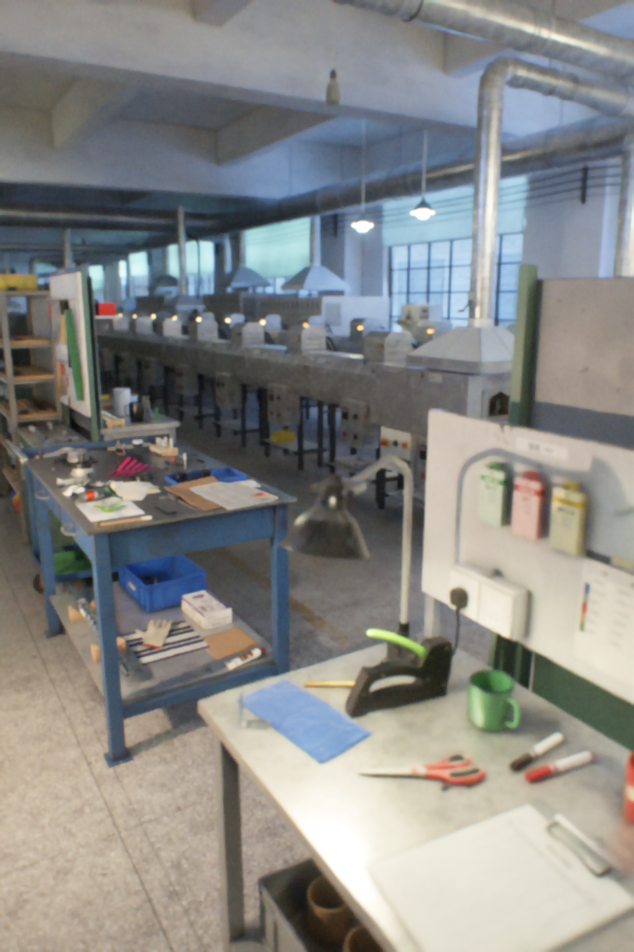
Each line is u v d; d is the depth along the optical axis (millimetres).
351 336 7969
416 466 4591
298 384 5947
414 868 971
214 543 2417
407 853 998
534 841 1018
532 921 882
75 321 3784
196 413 8373
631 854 995
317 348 6098
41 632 3324
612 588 1177
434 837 1034
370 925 905
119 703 2341
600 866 969
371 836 1037
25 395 5421
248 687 1446
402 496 5016
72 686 2854
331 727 1306
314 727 1306
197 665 2625
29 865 1929
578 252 8369
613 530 1162
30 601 3670
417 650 1368
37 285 5009
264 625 3403
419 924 880
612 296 1322
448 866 974
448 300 11136
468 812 1085
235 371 7016
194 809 2157
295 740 1268
